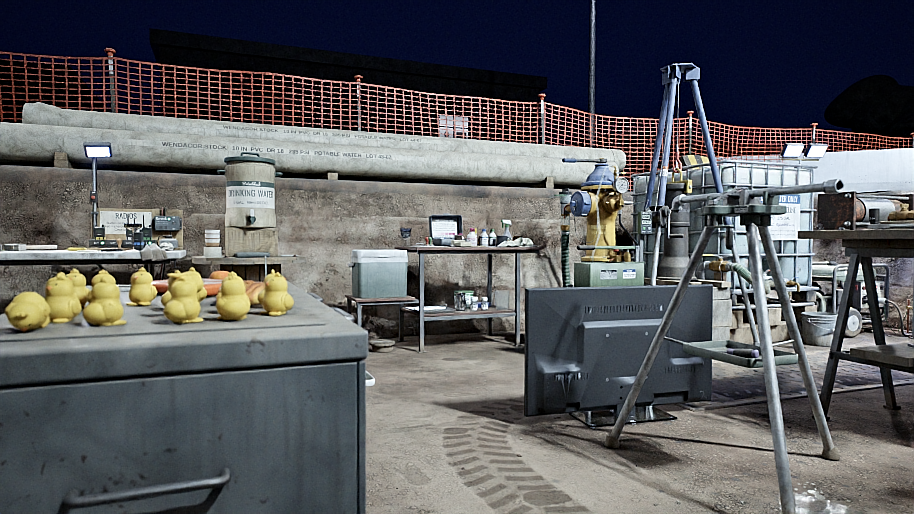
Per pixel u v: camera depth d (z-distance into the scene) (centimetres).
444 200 560.2
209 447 87.5
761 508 182.9
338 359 93.9
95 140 476.4
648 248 539.1
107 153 390.6
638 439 244.4
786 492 164.6
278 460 91.2
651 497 189.8
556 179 641.6
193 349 85.9
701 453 228.9
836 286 504.3
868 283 283.5
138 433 84.0
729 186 457.2
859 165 889.8
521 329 538.7
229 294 105.1
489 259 505.5
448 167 590.1
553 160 638.7
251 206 384.3
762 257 470.4
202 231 479.7
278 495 91.4
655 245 419.7
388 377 352.5
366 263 418.8
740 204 200.6
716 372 366.9
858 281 519.8
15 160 488.0
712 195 215.0
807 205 487.3
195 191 479.6
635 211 555.7
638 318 273.2
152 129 534.4
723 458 223.8
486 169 605.7
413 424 263.2
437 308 460.1
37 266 429.6
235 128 561.3
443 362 395.8
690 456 225.6
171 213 412.7
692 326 281.7
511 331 530.4
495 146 663.3
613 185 404.7
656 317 275.9
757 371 369.1
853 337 501.6
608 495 191.0
